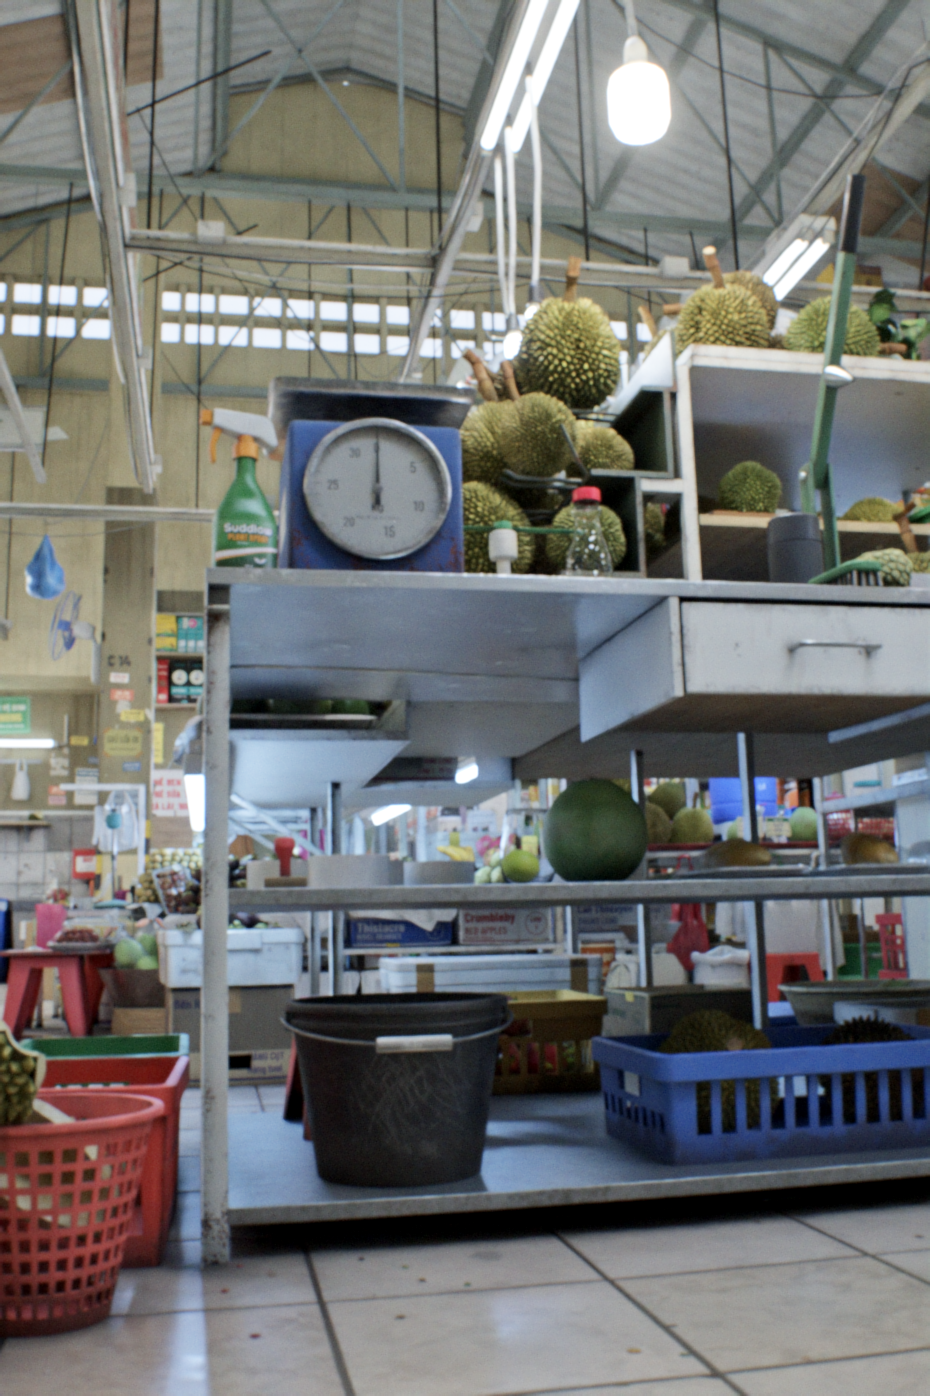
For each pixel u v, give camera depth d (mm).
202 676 9754
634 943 4474
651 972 3048
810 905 4821
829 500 2162
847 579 1731
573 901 1757
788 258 4113
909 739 3054
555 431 2509
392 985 3148
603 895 1580
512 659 2010
